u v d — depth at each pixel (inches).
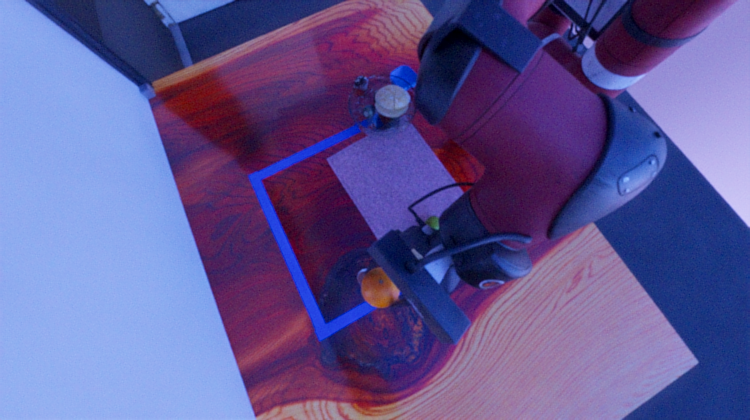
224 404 24.69
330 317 30.21
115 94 32.01
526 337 29.24
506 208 8.06
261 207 33.92
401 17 42.08
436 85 6.53
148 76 58.50
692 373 58.76
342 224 33.12
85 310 17.50
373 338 29.53
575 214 7.02
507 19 5.59
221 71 39.89
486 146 7.06
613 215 68.96
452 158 35.26
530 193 7.32
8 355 13.09
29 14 25.00
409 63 39.59
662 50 13.87
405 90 33.45
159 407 18.95
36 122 20.57
